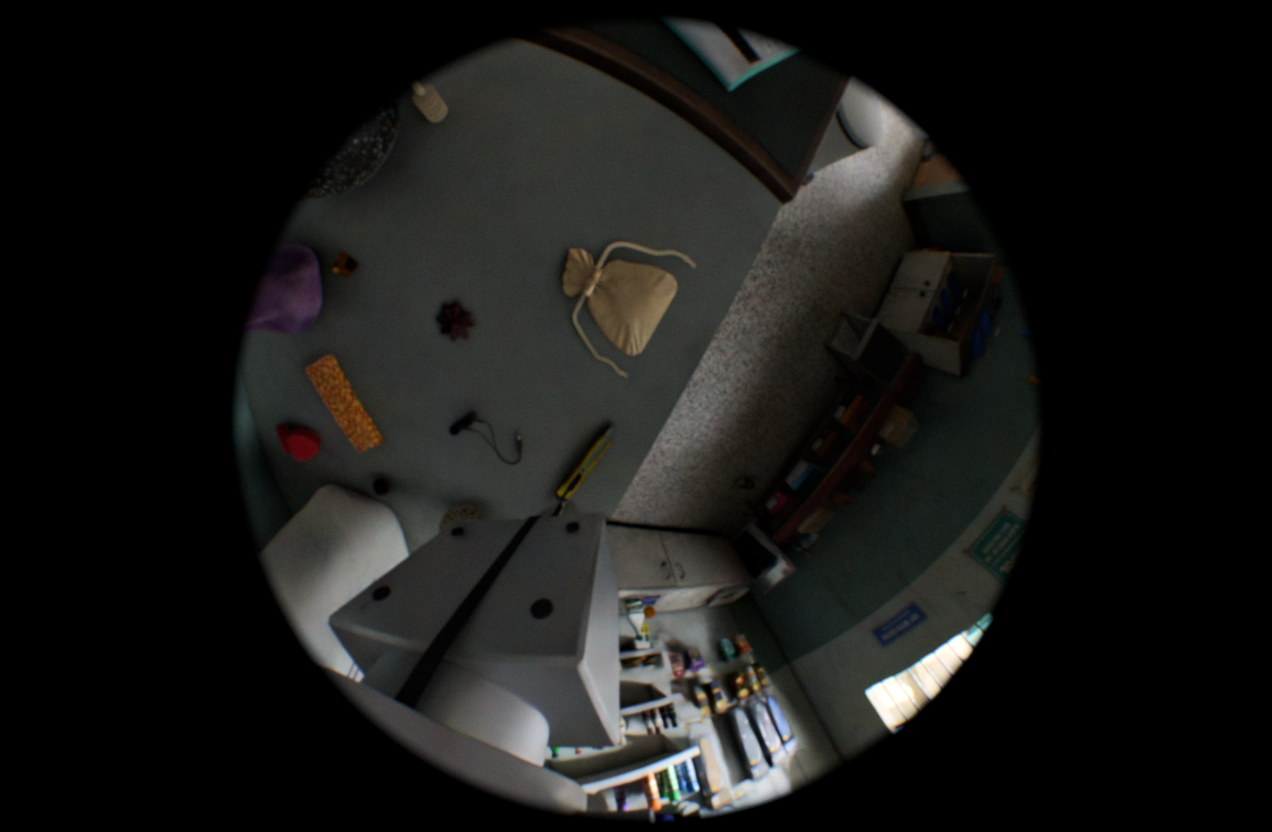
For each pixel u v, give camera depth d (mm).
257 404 129
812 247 918
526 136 121
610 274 190
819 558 1388
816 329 1156
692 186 168
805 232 875
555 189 149
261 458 150
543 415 246
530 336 205
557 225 165
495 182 134
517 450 258
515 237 161
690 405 1205
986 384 695
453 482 257
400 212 121
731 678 975
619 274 191
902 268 980
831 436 1334
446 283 163
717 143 161
